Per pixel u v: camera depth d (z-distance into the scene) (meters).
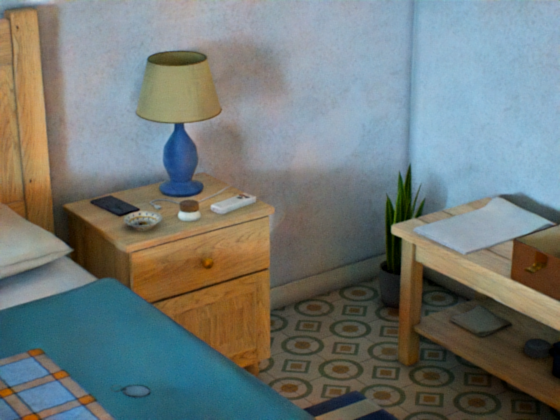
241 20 3.758
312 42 3.949
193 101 3.428
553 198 3.833
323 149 4.115
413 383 3.705
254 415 2.386
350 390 3.667
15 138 3.368
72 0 3.398
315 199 4.161
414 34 4.201
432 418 3.515
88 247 3.470
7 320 2.783
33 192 3.436
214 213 3.450
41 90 3.355
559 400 3.337
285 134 3.997
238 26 3.758
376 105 4.199
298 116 4.007
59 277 3.021
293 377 3.742
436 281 4.378
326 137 4.107
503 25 3.847
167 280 3.351
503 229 3.630
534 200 3.903
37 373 2.552
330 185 4.183
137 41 3.561
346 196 4.243
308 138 4.061
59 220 3.585
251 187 3.979
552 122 3.766
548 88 3.749
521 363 3.535
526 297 3.319
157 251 3.302
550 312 3.256
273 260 4.131
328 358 3.856
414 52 4.221
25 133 3.366
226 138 3.859
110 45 3.512
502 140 3.962
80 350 2.649
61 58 3.431
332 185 4.189
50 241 3.004
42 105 3.371
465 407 3.572
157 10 3.570
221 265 3.449
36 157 3.408
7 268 2.936
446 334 3.708
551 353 3.458
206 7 3.668
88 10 3.437
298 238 4.169
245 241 3.475
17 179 3.409
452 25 4.037
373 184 4.304
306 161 4.086
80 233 3.495
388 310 4.177
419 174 4.343
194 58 3.561
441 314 3.837
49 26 3.380
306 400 3.612
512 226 3.653
